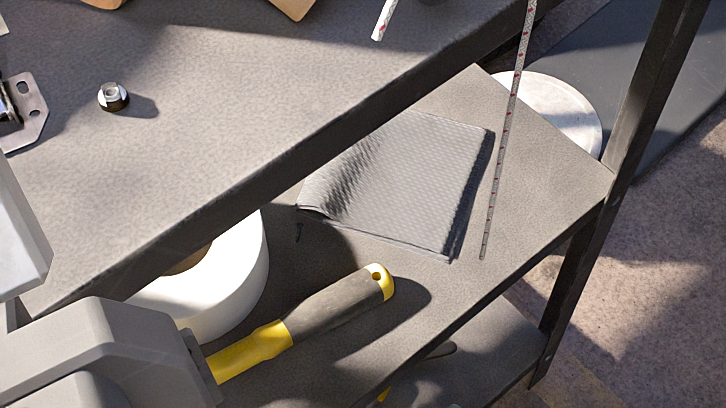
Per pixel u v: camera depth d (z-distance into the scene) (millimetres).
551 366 1198
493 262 762
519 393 1177
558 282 1016
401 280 752
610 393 1177
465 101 864
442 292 745
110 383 193
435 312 735
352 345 718
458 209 786
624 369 1196
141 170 374
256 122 388
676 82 1445
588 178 811
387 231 773
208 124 388
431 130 836
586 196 800
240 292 696
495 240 774
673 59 651
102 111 392
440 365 1093
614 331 1227
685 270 1281
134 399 200
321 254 767
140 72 405
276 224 784
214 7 429
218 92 398
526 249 769
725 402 1169
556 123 1191
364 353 714
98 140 383
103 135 385
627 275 1277
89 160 377
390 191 797
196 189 368
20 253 127
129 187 369
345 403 691
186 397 205
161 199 366
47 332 202
